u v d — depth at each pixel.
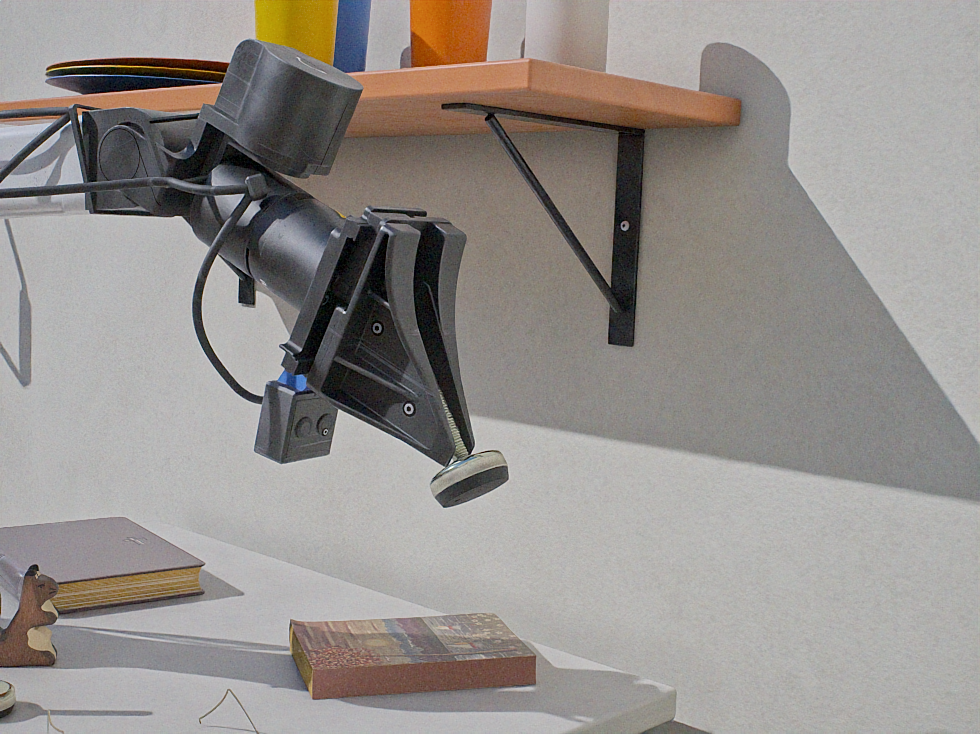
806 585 0.934
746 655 0.971
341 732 0.853
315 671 0.909
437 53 1.027
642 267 1.020
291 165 0.692
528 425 1.110
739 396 0.965
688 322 0.993
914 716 0.882
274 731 0.849
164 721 0.859
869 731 0.905
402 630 1.004
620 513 1.046
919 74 0.858
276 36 1.005
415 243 0.652
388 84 0.861
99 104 1.108
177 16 1.437
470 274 1.148
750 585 0.966
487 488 0.661
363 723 0.870
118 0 1.518
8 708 0.855
